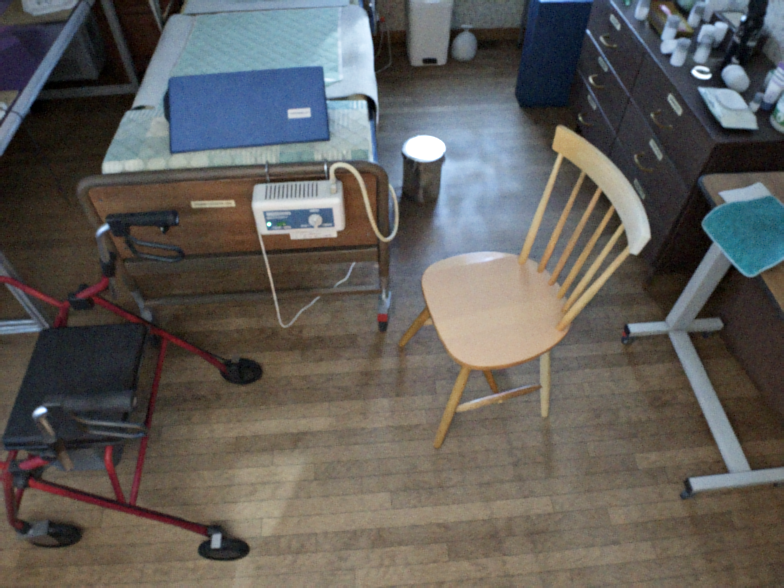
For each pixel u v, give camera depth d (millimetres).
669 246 2075
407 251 2484
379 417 1978
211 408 1995
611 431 1944
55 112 3179
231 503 1781
